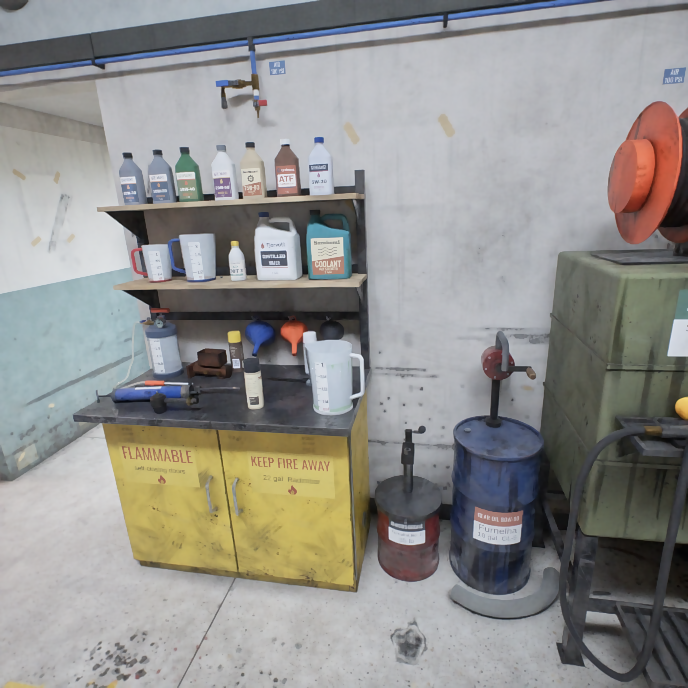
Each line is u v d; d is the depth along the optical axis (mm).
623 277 1189
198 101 1942
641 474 1343
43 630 1827
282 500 1811
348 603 1887
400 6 1671
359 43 1757
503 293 1949
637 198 1323
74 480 2879
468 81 1727
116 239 3833
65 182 3290
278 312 2098
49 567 2160
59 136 3232
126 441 1871
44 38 1977
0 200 2795
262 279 1899
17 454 2935
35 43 1972
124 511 1999
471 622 1775
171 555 2029
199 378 2072
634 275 1183
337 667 1625
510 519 1777
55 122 3195
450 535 2248
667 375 1241
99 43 1919
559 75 1666
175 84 1938
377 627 1773
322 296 2110
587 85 1659
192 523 1944
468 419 2009
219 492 1861
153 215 2145
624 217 1490
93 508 2589
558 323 1736
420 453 2271
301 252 2063
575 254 1643
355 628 1773
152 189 1888
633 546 2123
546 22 1624
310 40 1787
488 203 1848
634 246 1795
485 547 1837
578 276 1522
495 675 1572
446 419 2185
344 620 1810
